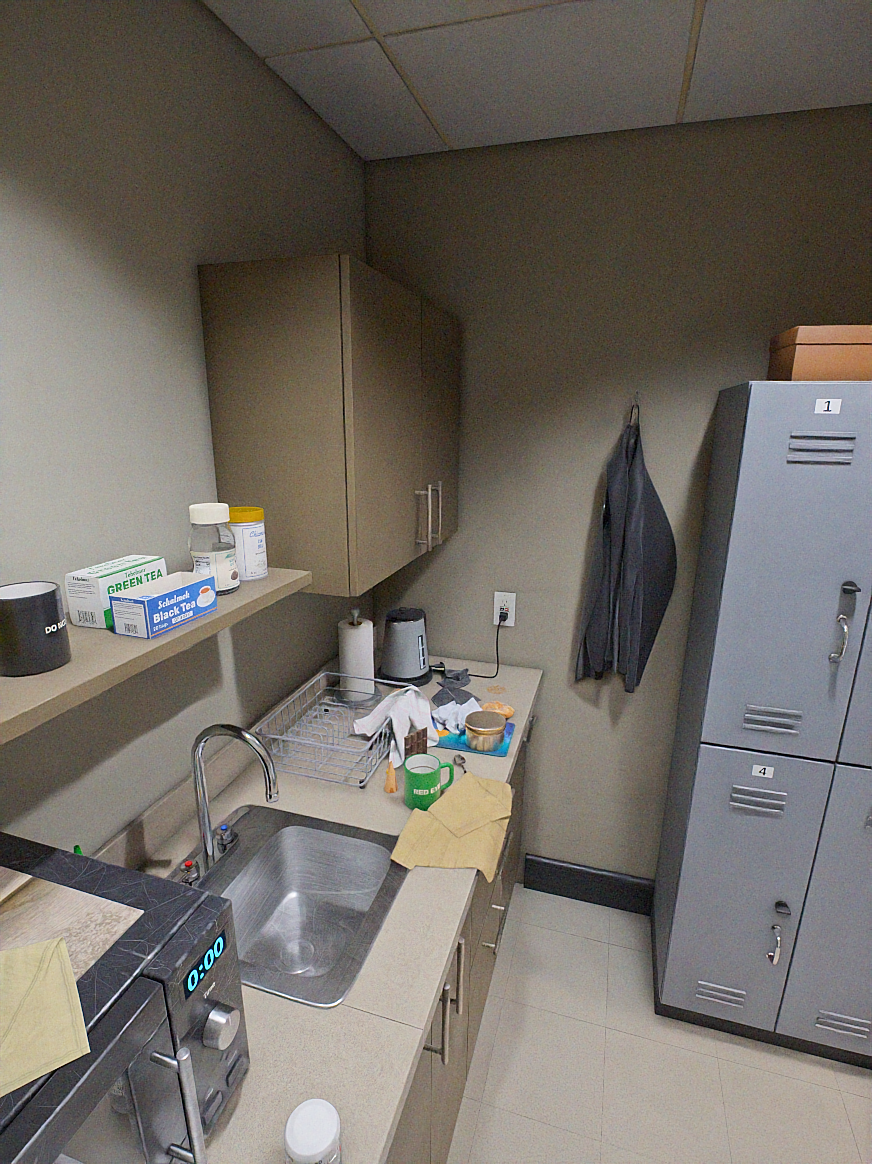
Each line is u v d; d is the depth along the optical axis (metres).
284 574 1.155
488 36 1.166
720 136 1.492
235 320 1.136
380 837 1.186
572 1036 1.693
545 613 1.955
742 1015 1.614
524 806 2.167
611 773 2.032
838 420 1.198
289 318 1.103
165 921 0.647
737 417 1.342
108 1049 0.515
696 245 1.569
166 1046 0.590
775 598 1.319
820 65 1.238
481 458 1.886
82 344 0.909
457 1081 1.349
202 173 1.122
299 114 1.413
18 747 0.866
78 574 0.844
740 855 1.497
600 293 1.666
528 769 2.123
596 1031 1.707
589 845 2.129
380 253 1.816
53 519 0.889
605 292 1.662
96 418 0.947
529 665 2.019
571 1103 1.522
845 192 1.447
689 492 1.731
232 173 1.204
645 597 1.840
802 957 1.518
